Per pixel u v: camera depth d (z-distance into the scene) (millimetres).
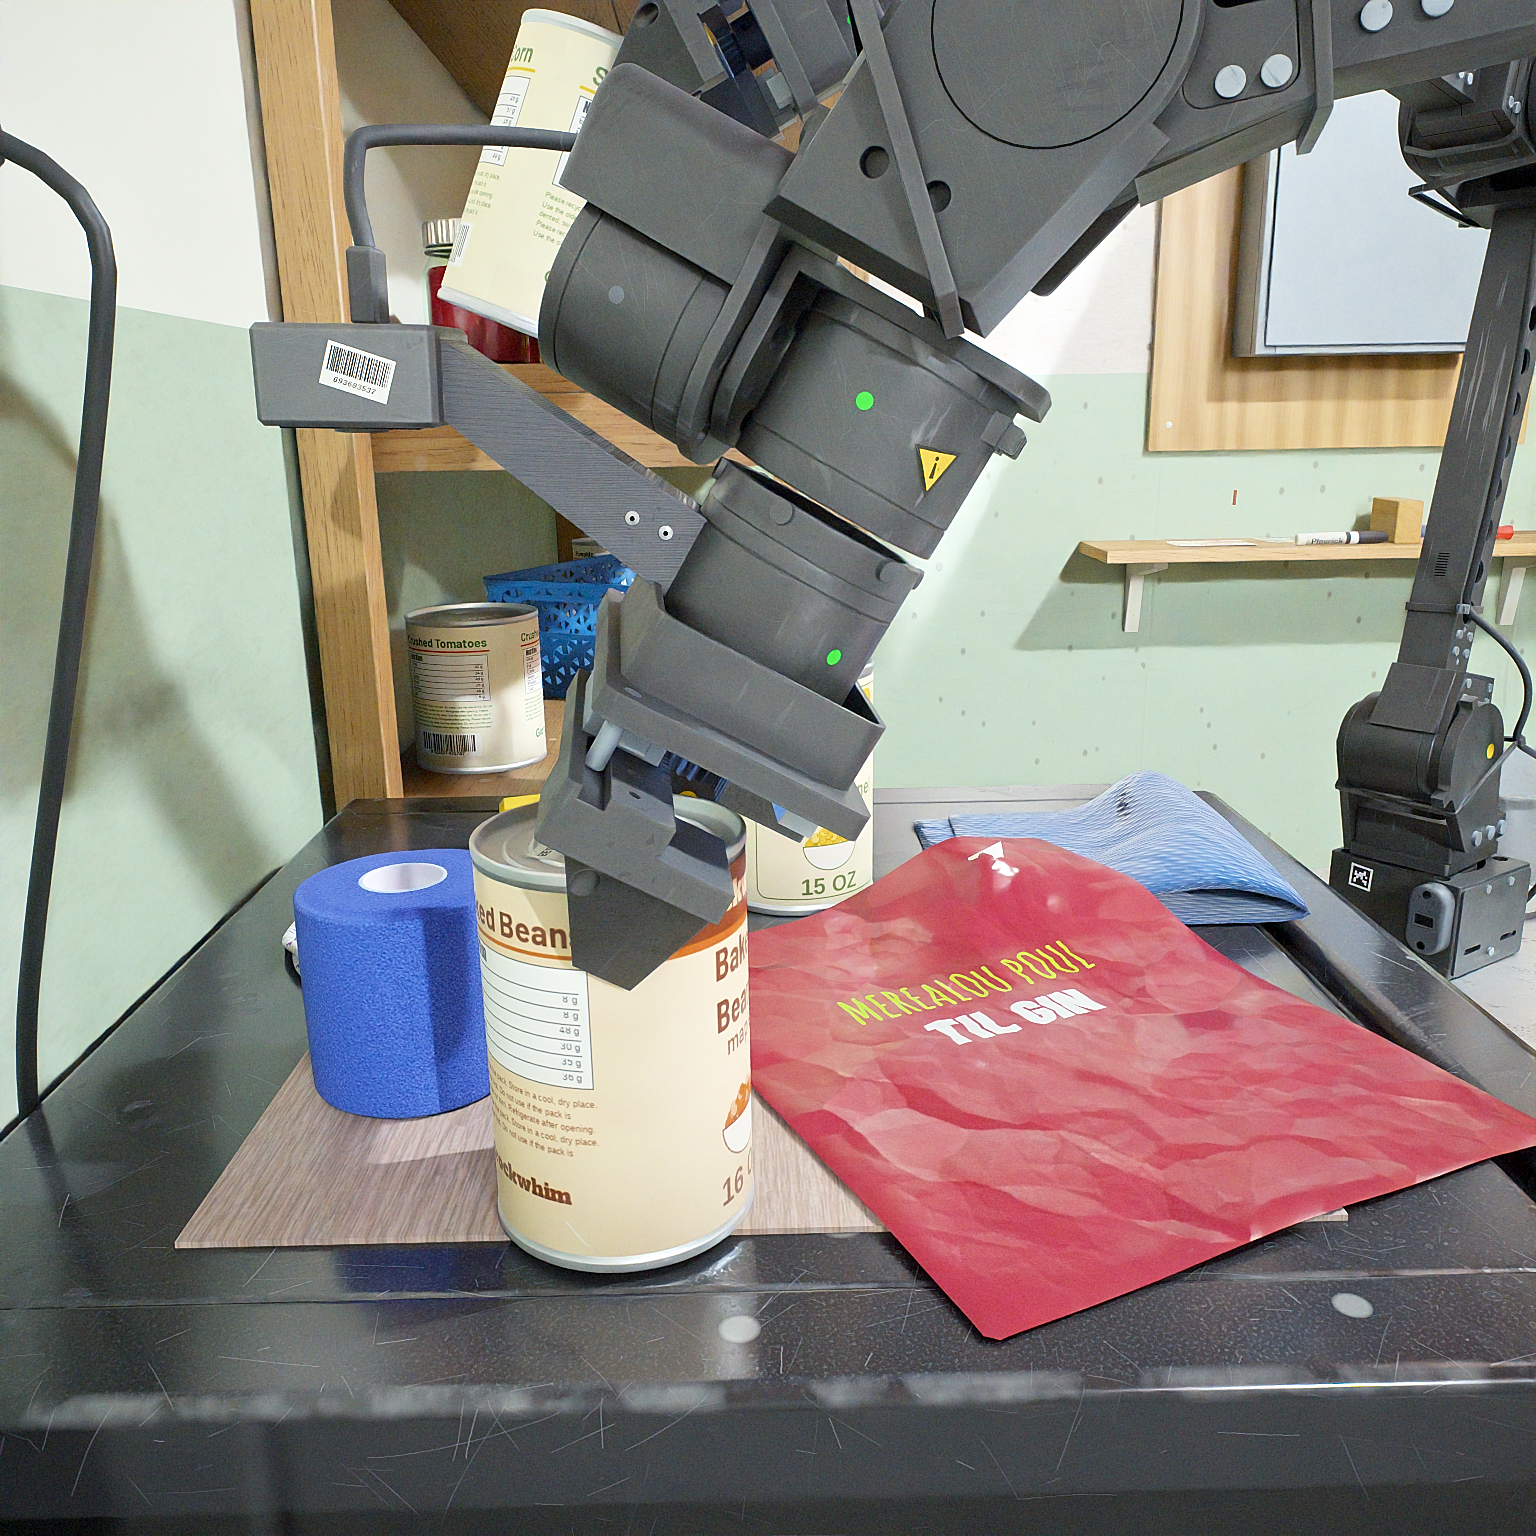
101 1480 311
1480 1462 316
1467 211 845
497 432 310
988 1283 340
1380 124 1844
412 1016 417
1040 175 261
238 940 584
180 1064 472
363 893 428
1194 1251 352
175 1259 361
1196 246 1984
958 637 2152
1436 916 859
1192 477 2090
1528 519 2115
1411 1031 491
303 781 869
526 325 512
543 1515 316
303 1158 406
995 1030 479
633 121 296
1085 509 2101
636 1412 309
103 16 615
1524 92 732
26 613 539
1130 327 2029
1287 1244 359
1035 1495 317
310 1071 460
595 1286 347
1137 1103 427
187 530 696
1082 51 253
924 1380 312
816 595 309
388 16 1120
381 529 1067
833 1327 329
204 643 715
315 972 421
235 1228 371
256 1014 511
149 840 645
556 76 492
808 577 307
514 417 309
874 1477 314
